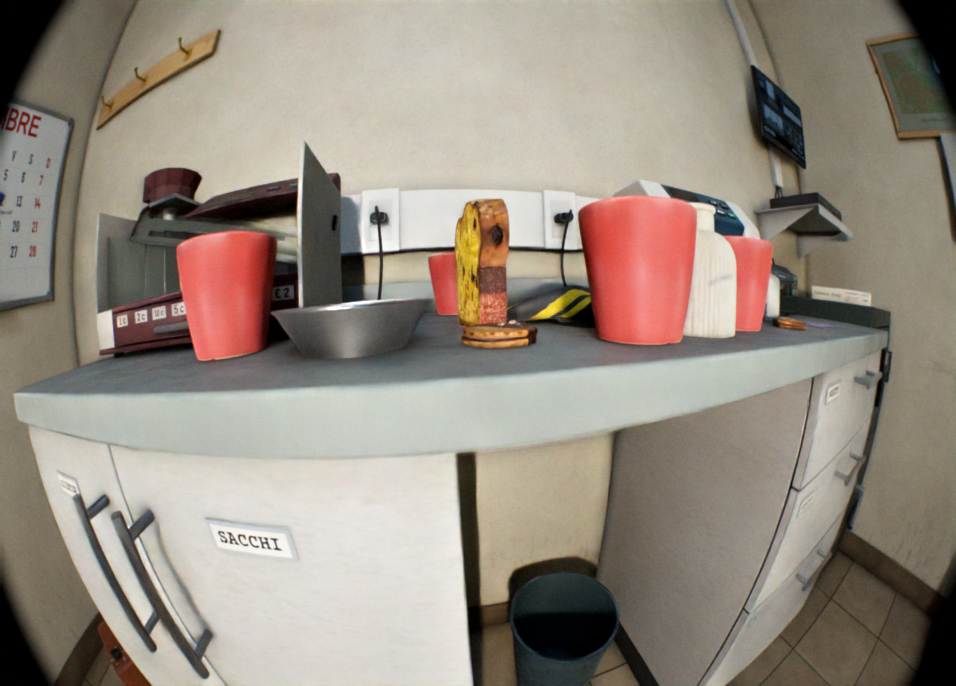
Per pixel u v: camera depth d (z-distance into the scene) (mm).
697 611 451
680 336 224
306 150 313
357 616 187
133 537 116
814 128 690
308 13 521
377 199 597
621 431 805
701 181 777
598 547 896
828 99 543
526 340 233
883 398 527
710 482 478
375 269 672
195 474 152
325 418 145
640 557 683
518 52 640
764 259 261
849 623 318
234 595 169
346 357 215
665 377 174
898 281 424
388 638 194
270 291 264
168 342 290
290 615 179
